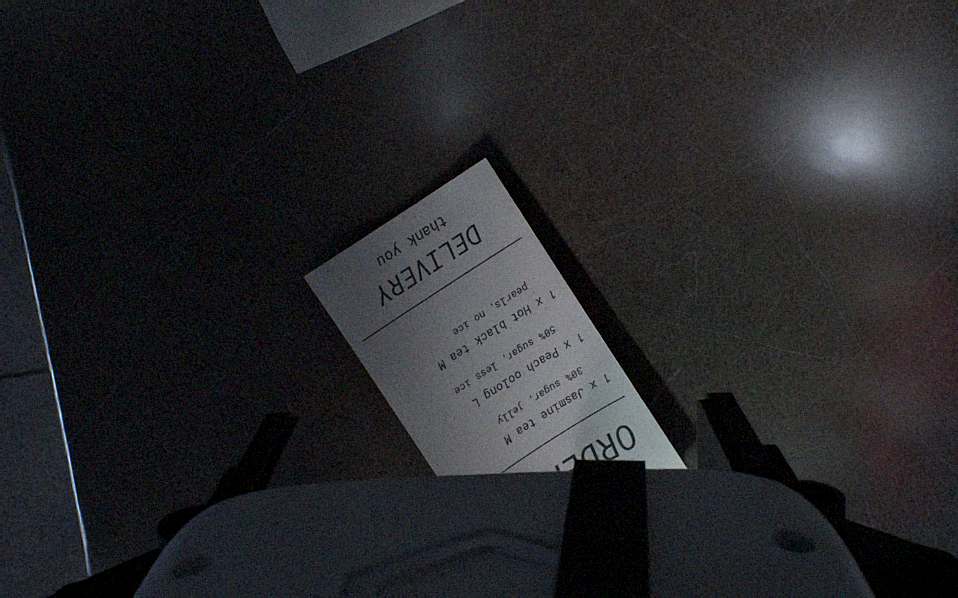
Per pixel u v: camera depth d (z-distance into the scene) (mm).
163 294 284
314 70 280
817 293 290
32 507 1198
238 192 282
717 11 282
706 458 222
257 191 282
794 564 141
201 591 142
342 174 283
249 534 154
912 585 170
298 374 287
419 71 281
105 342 285
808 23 283
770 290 289
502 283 285
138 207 282
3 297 1175
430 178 283
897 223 289
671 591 134
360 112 281
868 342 291
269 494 166
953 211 289
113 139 280
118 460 288
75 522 1201
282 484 211
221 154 281
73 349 285
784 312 290
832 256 289
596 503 151
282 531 154
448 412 288
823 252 289
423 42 280
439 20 280
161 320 285
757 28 282
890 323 291
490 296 286
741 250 288
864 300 290
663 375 291
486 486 163
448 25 280
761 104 284
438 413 287
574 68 282
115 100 279
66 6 276
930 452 295
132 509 289
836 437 294
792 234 288
